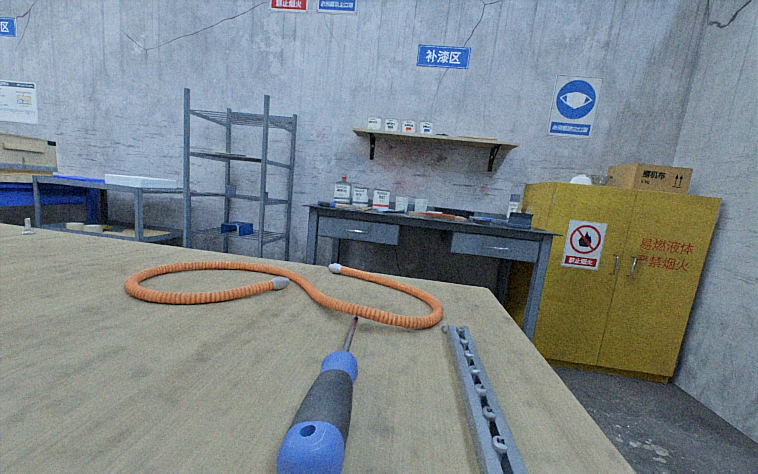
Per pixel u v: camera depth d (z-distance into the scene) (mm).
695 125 1875
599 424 1381
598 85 1984
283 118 2209
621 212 1654
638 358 1759
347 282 492
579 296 1742
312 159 2253
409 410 215
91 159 2439
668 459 1220
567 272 1730
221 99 2259
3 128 2480
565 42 1970
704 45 1881
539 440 200
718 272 1631
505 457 172
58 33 2315
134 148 2387
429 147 2154
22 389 196
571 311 1759
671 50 1916
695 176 1833
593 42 1954
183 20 2203
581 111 2017
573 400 247
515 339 349
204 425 183
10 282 354
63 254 477
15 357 226
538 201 1870
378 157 2201
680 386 1766
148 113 2333
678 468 1181
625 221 1658
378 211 1743
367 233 1628
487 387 231
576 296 1744
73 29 2298
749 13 1634
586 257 1704
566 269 1728
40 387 199
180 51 2238
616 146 2028
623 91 1977
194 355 252
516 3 1967
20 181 1932
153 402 197
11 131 2476
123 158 2409
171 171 2383
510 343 337
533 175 2109
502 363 293
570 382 1697
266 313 346
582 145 2049
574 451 194
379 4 2052
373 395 227
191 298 343
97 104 2366
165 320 305
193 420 186
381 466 169
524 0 1960
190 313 326
